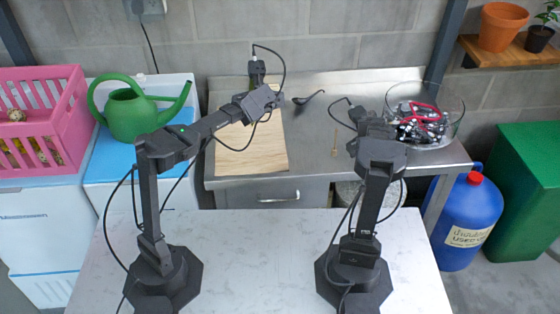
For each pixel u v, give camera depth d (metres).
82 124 1.273
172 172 1.218
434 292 1.059
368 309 0.971
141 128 1.267
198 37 1.443
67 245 1.402
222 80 1.550
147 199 0.877
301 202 1.367
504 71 1.665
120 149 1.292
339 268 1.019
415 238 1.179
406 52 1.561
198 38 1.445
